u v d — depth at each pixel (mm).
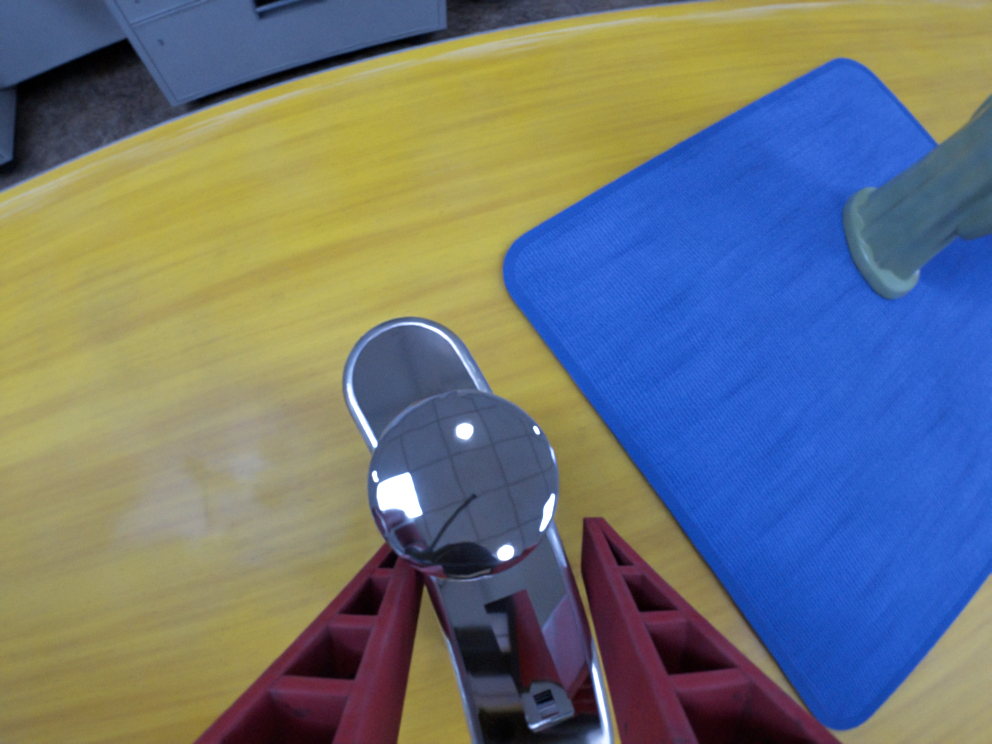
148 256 233
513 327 232
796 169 259
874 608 205
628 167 256
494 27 1410
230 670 191
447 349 103
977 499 219
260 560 203
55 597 192
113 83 1323
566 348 228
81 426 211
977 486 221
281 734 58
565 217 244
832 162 262
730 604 207
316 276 234
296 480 211
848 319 239
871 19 303
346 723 52
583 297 234
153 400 216
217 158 247
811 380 230
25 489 203
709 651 65
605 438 222
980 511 218
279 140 251
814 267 245
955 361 237
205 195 242
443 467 76
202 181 244
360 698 56
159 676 188
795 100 272
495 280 237
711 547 210
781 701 52
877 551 211
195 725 184
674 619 71
